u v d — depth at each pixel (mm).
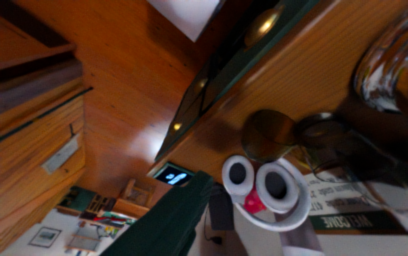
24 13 958
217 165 405
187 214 52
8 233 1763
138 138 1994
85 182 4430
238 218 538
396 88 142
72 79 1243
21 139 1086
